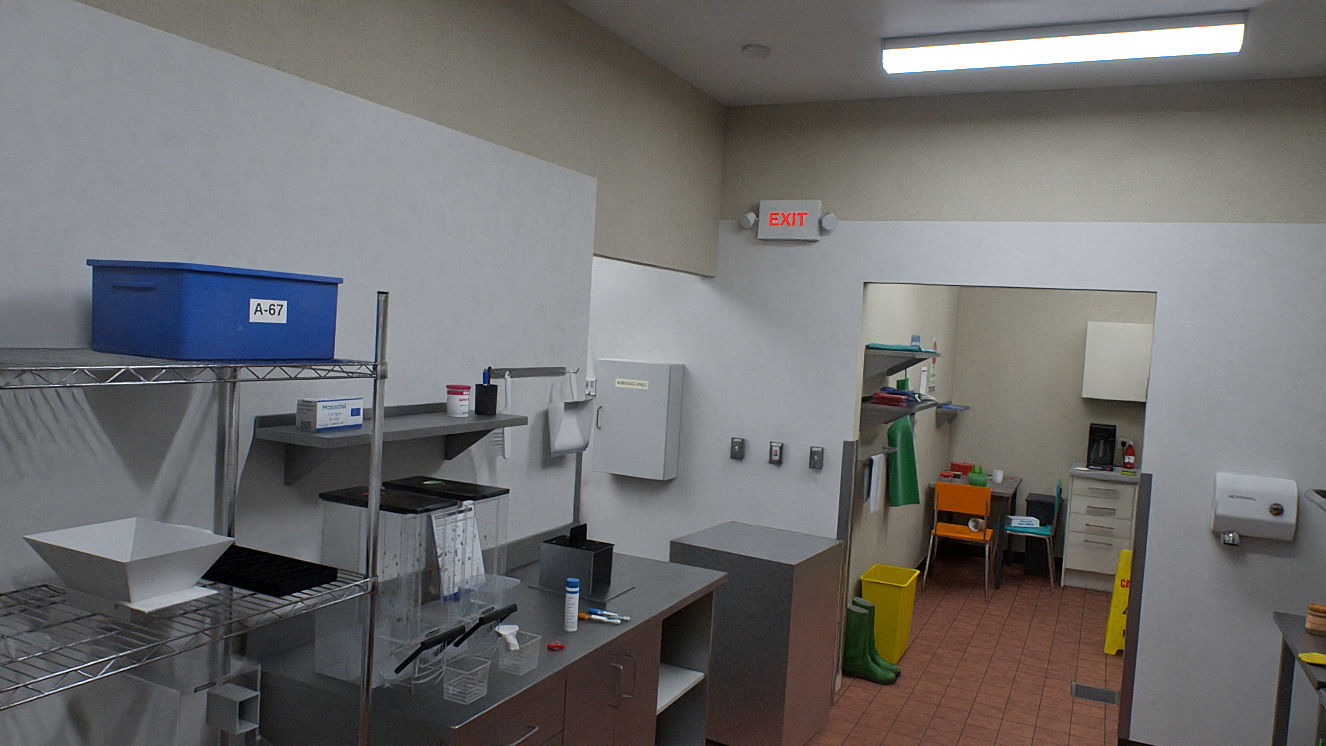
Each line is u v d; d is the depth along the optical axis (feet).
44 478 6.159
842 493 15.300
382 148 8.728
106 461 6.536
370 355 8.795
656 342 16.731
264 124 7.516
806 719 13.441
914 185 14.704
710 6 11.131
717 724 13.209
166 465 6.960
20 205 5.894
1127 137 13.379
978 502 21.468
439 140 9.441
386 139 8.766
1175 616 13.231
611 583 10.642
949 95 14.443
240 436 7.539
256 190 7.496
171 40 6.733
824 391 15.400
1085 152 13.623
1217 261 12.916
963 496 21.599
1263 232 12.672
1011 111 14.054
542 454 11.628
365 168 8.552
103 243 6.397
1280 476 12.645
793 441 15.651
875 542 18.649
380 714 7.025
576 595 8.953
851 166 15.135
